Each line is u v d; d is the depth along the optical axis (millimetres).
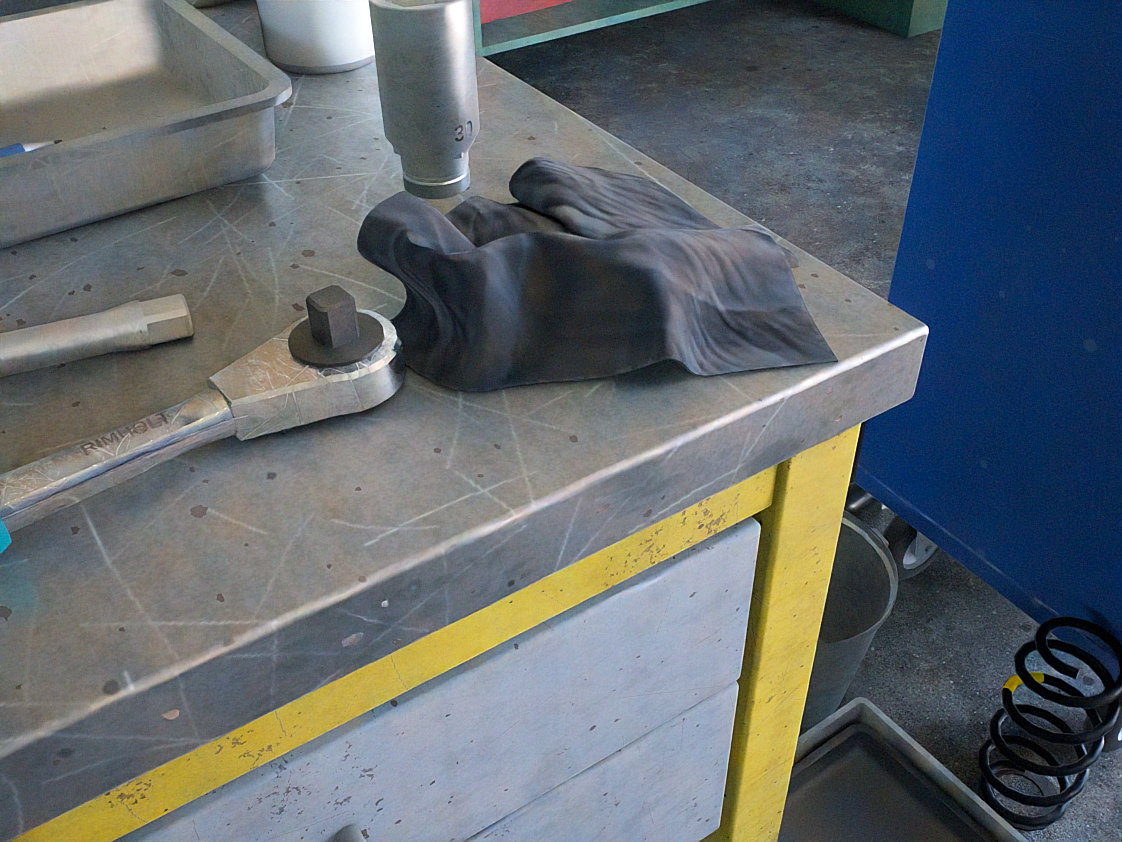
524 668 391
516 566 336
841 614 1339
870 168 2401
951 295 1135
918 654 1364
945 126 1065
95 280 428
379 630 316
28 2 619
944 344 1167
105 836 319
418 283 380
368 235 389
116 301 416
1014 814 1173
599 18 2502
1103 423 1034
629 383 373
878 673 1343
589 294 378
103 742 279
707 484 371
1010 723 1287
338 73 590
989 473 1179
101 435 328
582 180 455
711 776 527
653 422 356
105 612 296
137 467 326
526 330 377
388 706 365
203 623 292
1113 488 1051
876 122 2586
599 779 465
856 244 2147
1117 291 972
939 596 1439
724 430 360
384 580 307
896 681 1334
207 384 347
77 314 409
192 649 286
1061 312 1029
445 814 412
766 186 2344
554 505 331
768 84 2769
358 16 578
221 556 311
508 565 334
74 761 277
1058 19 927
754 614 475
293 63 586
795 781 1201
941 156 1082
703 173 2395
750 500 420
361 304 413
